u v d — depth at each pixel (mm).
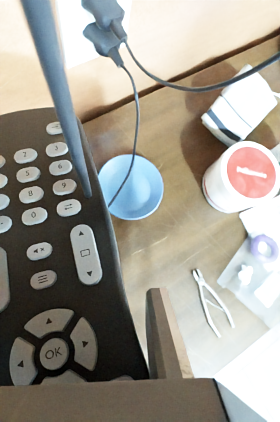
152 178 419
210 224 437
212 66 492
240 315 419
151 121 450
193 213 435
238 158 379
